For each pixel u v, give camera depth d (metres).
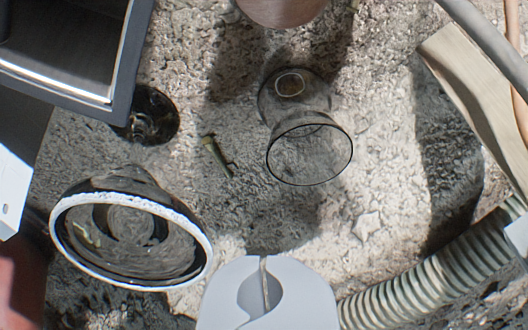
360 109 0.396
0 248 0.313
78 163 0.349
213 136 0.370
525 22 0.383
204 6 0.322
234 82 0.356
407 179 0.361
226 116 0.368
